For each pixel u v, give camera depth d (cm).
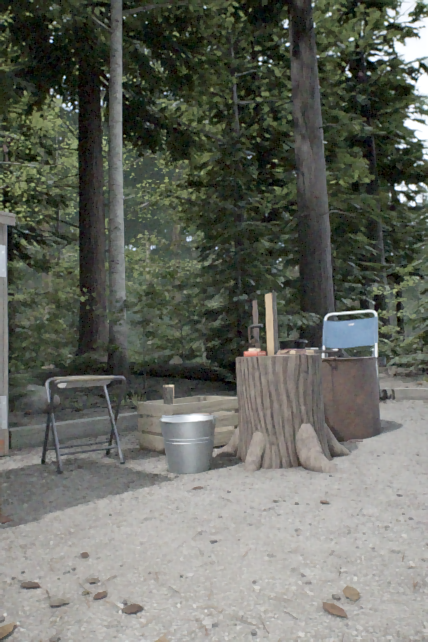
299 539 121.2
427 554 108.9
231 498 159.6
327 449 212.1
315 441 199.7
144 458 233.3
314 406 208.8
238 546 118.4
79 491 177.1
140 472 203.7
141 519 142.2
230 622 84.3
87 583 101.9
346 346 474.1
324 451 209.3
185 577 102.7
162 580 101.7
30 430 283.6
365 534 122.6
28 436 282.5
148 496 166.4
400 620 82.6
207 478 188.2
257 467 198.4
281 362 204.5
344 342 477.1
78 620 86.6
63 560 114.5
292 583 97.8
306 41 854.1
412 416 339.9
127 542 124.3
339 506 146.2
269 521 135.5
